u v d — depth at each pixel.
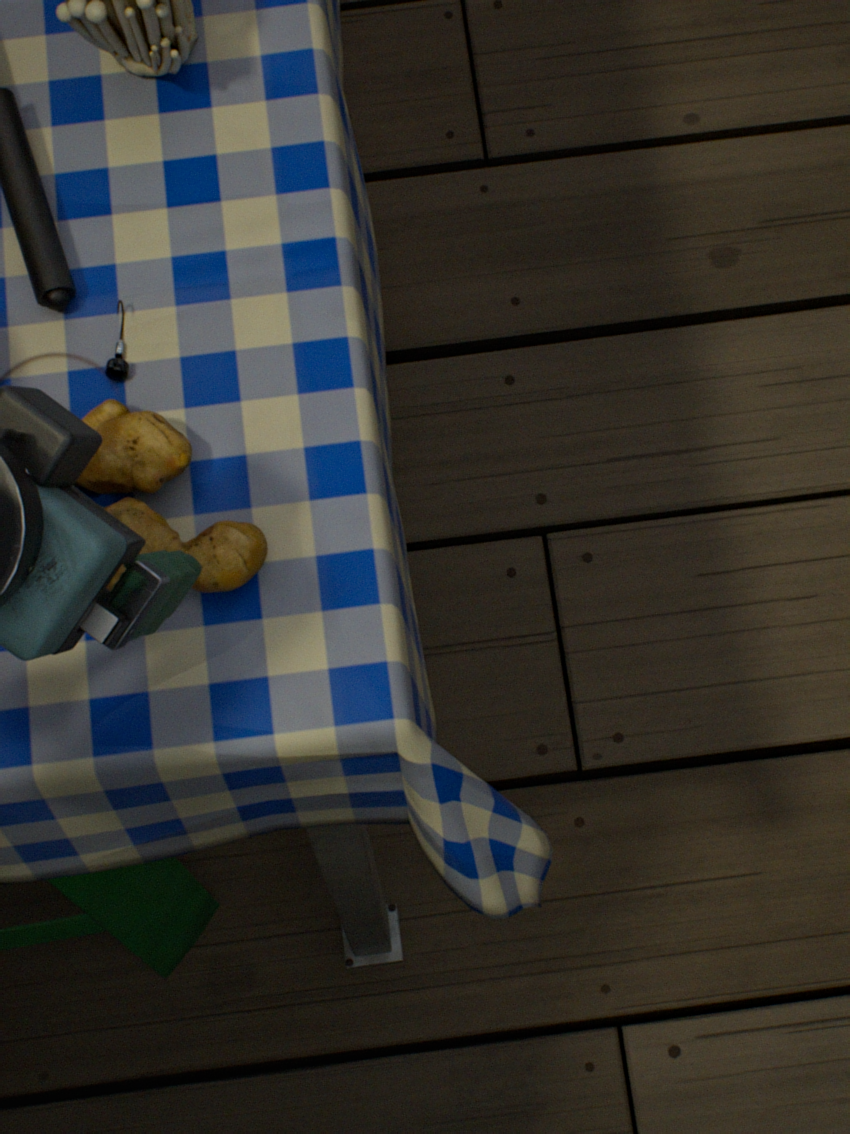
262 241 0.879
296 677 0.809
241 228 0.881
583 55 1.773
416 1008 1.489
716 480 1.629
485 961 1.499
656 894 1.513
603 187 1.725
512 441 1.646
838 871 1.515
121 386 0.856
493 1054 1.476
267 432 0.847
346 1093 1.469
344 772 0.836
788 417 1.647
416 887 1.520
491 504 1.627
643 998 1.487
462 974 1.496
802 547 1.607
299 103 0.903
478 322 1.683
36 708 0.807
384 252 1.709
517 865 0.901
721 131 1.746
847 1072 1.466
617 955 1.498
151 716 0.805
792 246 1.701
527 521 1.621
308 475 0.839
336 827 1.061
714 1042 1.476
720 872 1.518
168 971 1.494
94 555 0.642
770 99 1.752
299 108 0.902
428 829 0.862
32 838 0.855
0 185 0.892
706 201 1.718
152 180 0.891
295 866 1.528
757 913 1.506
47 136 0.901
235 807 0.864
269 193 0.887
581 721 1.562
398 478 1.638
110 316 0.868
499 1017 1.485
